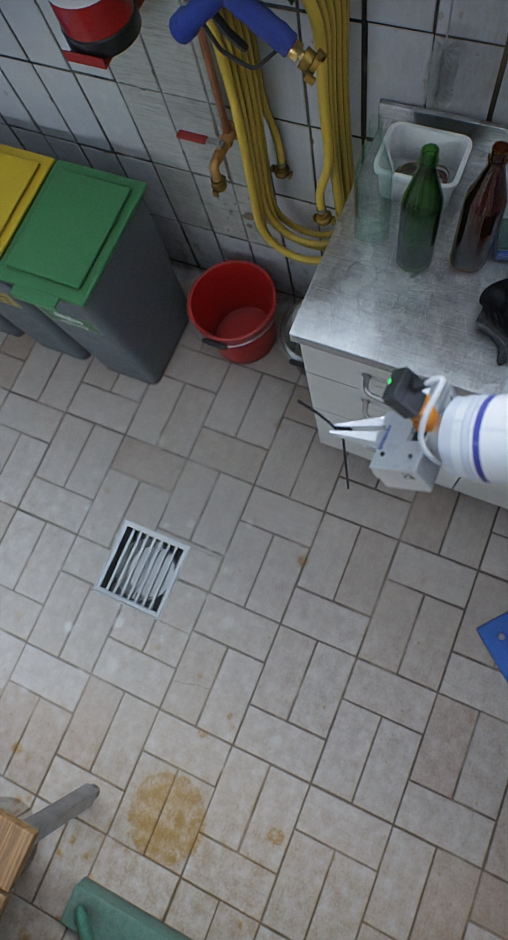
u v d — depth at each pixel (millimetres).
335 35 945
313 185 1437
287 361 2001
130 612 1850
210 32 908
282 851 1617
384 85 1095
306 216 1564
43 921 1655
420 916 1534
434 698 1666
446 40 901
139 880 1648
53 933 1643
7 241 1531
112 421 2034
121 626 1843
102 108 1480
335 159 1167
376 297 1078
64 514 1968
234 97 1090
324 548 1819
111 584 1893
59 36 1308
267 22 843
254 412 1969
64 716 1794
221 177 1376
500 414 603
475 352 1024
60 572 1917
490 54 963
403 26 976
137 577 1877
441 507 1802
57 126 1628
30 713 1811
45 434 2057
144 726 1754
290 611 1783
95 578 1895
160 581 1864
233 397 1994
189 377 2037
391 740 1652
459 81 1028
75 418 2057
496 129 1071
